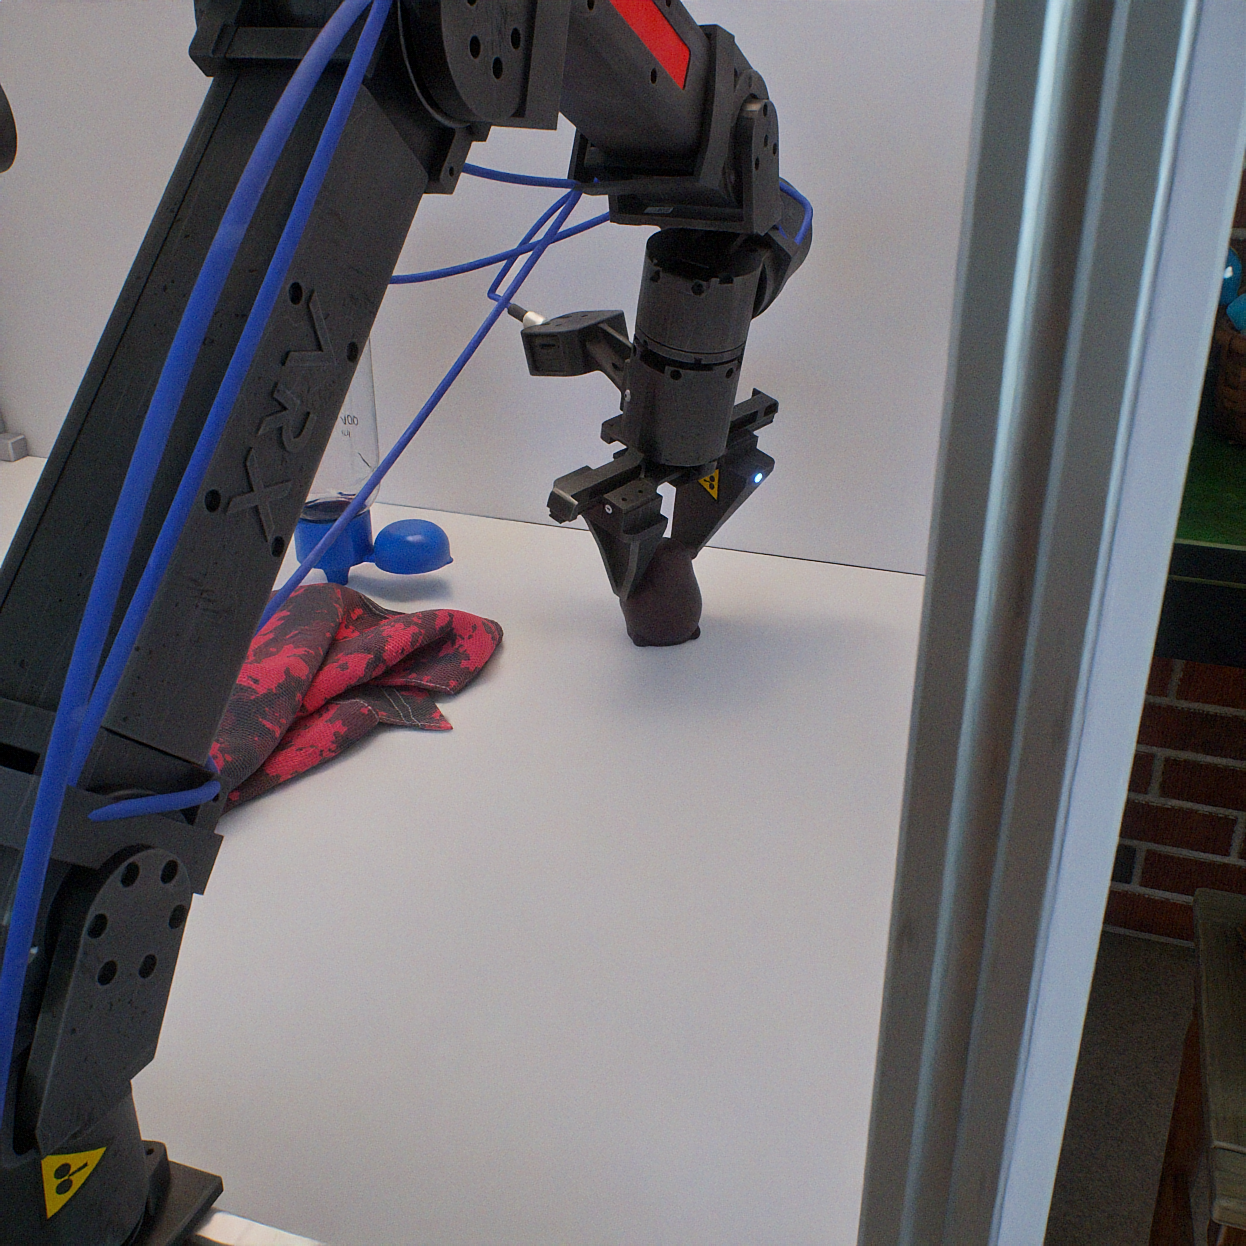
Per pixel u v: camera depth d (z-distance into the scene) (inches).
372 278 15.04
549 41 16.13
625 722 27.38
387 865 22.90
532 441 36.58
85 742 11.82
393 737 26.82
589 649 30.41
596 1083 18.34
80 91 37.00
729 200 24.08
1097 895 6.53
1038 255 5.62
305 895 22.14
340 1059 18.74
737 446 29.54
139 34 35.69
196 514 13.16
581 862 22.98
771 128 24.23
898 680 29.06
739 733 26.98
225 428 13.35
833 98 30.43
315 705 26.83
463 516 38.08
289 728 26.68
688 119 22.02
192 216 14.21
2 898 11.82
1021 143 5.31
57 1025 12.03
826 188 31.27
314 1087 18.27
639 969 20.48
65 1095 12.22
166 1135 17.50
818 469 34.11
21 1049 12.29
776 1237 16.08
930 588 6.20
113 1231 13.65
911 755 6.59
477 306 35.52
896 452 33.24
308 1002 19.80
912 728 6.54
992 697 6.49
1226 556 43.00
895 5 29.23
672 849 23.34
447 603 32.68
